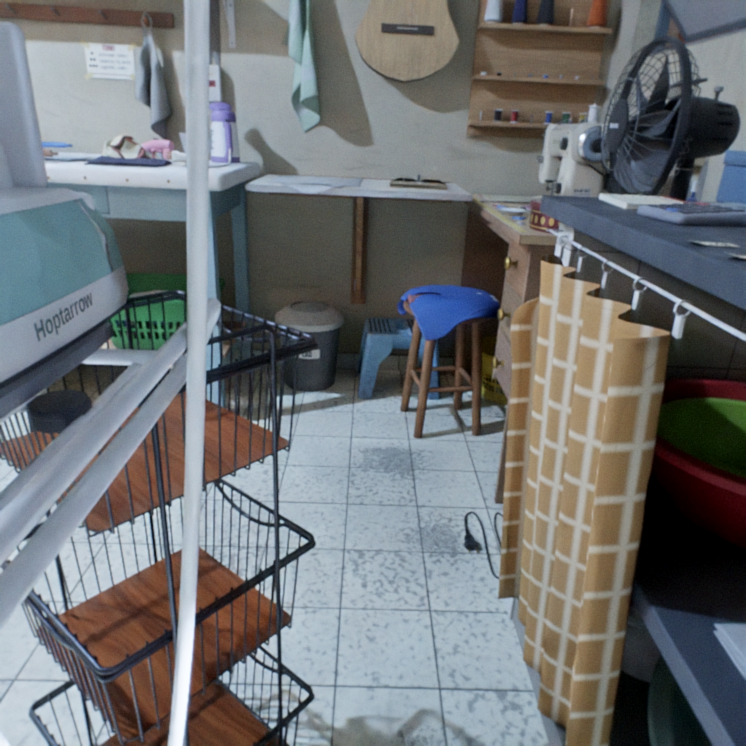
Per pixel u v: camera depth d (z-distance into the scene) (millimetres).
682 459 778
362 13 2123
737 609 703
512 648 1229
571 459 820
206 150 188
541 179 1893
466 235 2370
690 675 615
